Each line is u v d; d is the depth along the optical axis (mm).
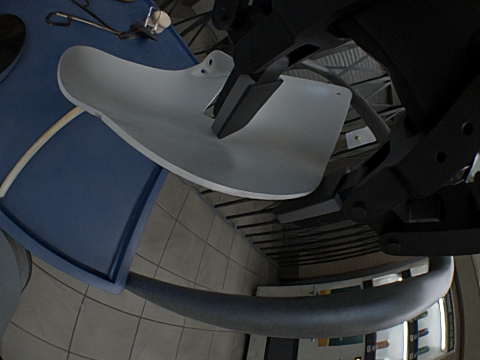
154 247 809
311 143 106
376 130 189
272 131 112
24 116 73
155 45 272
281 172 61
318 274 1844
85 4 112
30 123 80
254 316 73
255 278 1604
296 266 2069
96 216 141
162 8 442
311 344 877
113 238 151
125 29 201
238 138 98
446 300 454
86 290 420
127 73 88
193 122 89
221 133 79
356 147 783
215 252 1226
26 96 71
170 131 64
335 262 1835
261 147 93
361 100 232
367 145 749
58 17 78
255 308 77
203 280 1028
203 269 1065
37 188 86
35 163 87
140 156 213
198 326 831
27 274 198
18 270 121
